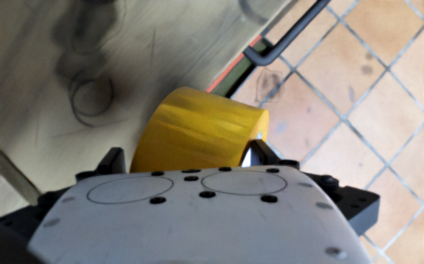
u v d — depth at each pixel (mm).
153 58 358
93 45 356
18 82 360
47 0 351
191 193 109
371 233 1286
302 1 1201
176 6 352
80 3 352
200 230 83
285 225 87
